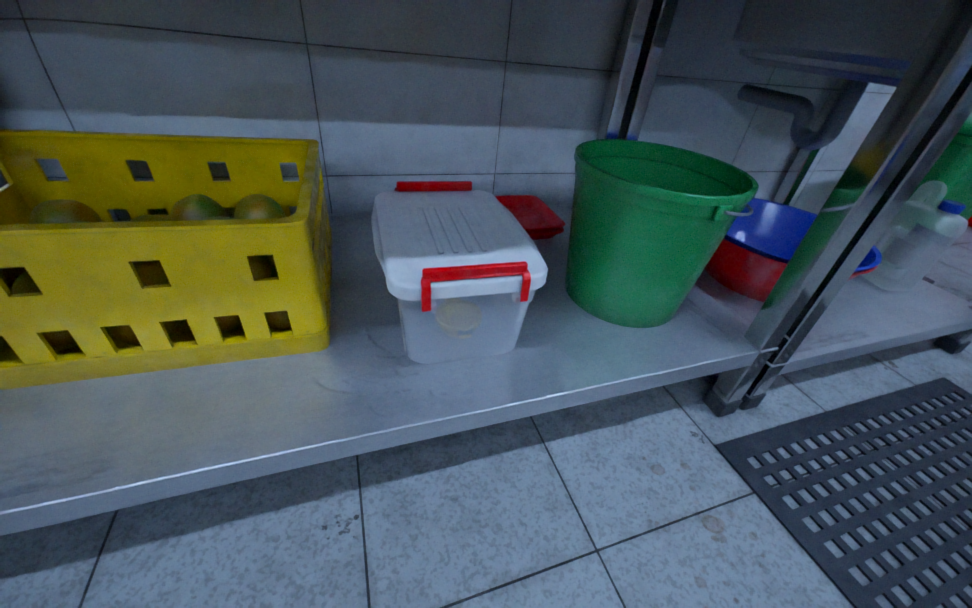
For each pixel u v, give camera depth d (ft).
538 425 2.365
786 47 2.386
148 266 1.617
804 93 3.985
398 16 2.551
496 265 1.620
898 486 2.289
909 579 1.885
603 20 2.969
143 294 1.497
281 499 1.869
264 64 2.471
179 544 1.683
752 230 3.597
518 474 2.099
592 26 2.968
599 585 1.721
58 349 1.633
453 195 2.321
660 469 2.210
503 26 2.777
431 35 2.669
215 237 1.454
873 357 3.249
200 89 2.442
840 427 2.581
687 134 3.805
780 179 4.588
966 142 3.407
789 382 2.901
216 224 1.430
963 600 1.820
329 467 2.019
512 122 3.187
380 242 1.816
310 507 1.854
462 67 2.841
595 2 2.882
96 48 2.204
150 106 2.413
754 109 3.895
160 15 2.210
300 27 2.426
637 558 1.825
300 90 2.606
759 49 2.566
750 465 2.275
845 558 1.914
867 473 2.335
